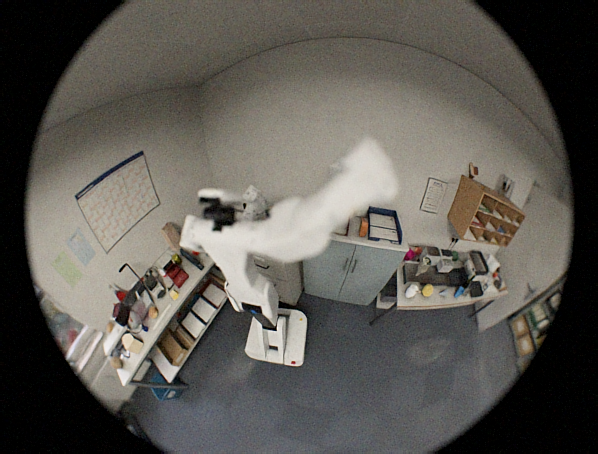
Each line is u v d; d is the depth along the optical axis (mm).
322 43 526
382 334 1057
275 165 1309
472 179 555
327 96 818
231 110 1104
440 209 889
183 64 411
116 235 513
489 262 524
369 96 707
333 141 1013
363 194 271
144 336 308
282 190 1437
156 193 968
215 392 432
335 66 642
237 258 437
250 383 657
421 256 939
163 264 957
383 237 906
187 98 927
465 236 604
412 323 1030
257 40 466
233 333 1184
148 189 861
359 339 1082
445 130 553
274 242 332
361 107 782
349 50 511
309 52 609
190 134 1190
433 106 507
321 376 764
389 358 763
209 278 1550
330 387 629
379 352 873
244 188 1608
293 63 705
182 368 541
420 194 930
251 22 246
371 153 243
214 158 1526
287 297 1397
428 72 350
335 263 1117
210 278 1552
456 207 726
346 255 1026
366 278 1096
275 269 1105
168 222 1158
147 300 550
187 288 804
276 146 1198
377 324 1185
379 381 552
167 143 947
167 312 578
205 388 432
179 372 468
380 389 456
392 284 1428
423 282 776
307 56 638
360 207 284
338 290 1341
